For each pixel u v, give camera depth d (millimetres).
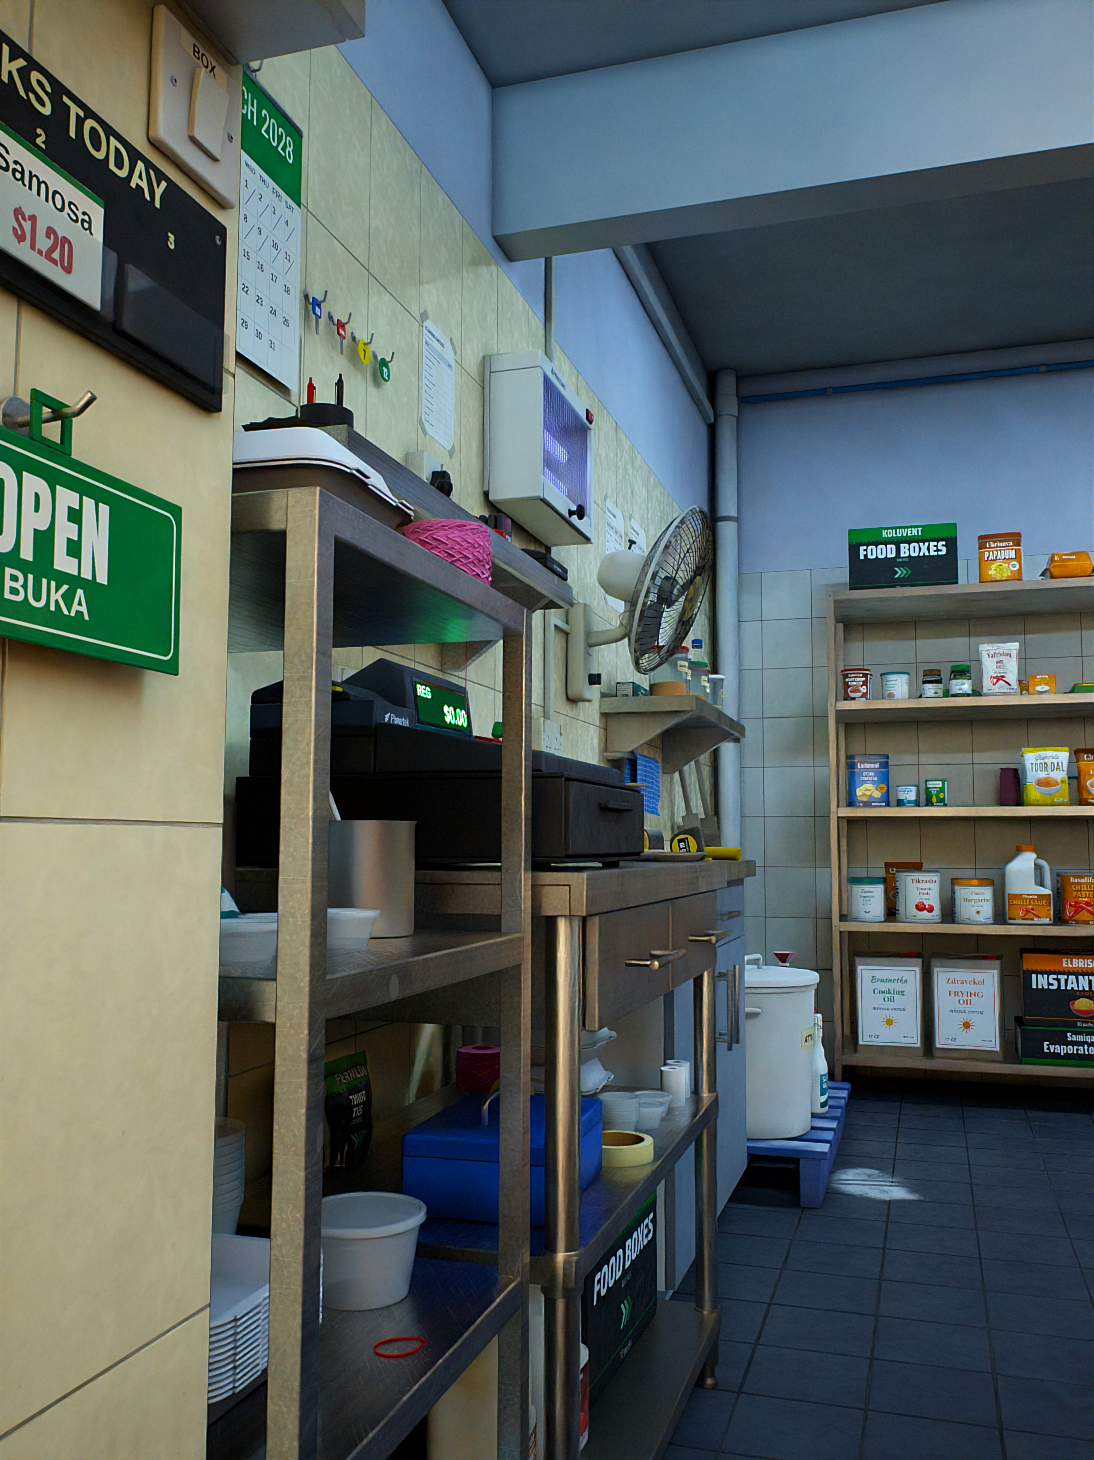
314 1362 780
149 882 708
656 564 2723
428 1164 1358
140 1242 692
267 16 764
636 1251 1877
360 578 966
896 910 4269
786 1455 1763
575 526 2618
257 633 1221
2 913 595
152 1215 704
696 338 4649
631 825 1530
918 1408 1911
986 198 3636
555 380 2490
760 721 4894
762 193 2329
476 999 1334
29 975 612
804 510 4913
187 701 748
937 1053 4167
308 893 790
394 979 911
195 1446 739
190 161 749
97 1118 659
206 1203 756
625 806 1452
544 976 1313
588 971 1300
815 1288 2426
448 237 2264
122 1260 677
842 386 4863
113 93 692
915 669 4732
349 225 1869
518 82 2500
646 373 3879
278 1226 776
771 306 4370
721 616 4865
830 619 4331
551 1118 1243
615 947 1368
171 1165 722
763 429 4991
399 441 2030
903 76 2267
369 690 1473
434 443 2176
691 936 1775
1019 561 4232
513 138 2497
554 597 2120
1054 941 4502
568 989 1252
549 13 2292
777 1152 2994
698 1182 2011
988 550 4267
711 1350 1983
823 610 4856
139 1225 692
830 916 4749
